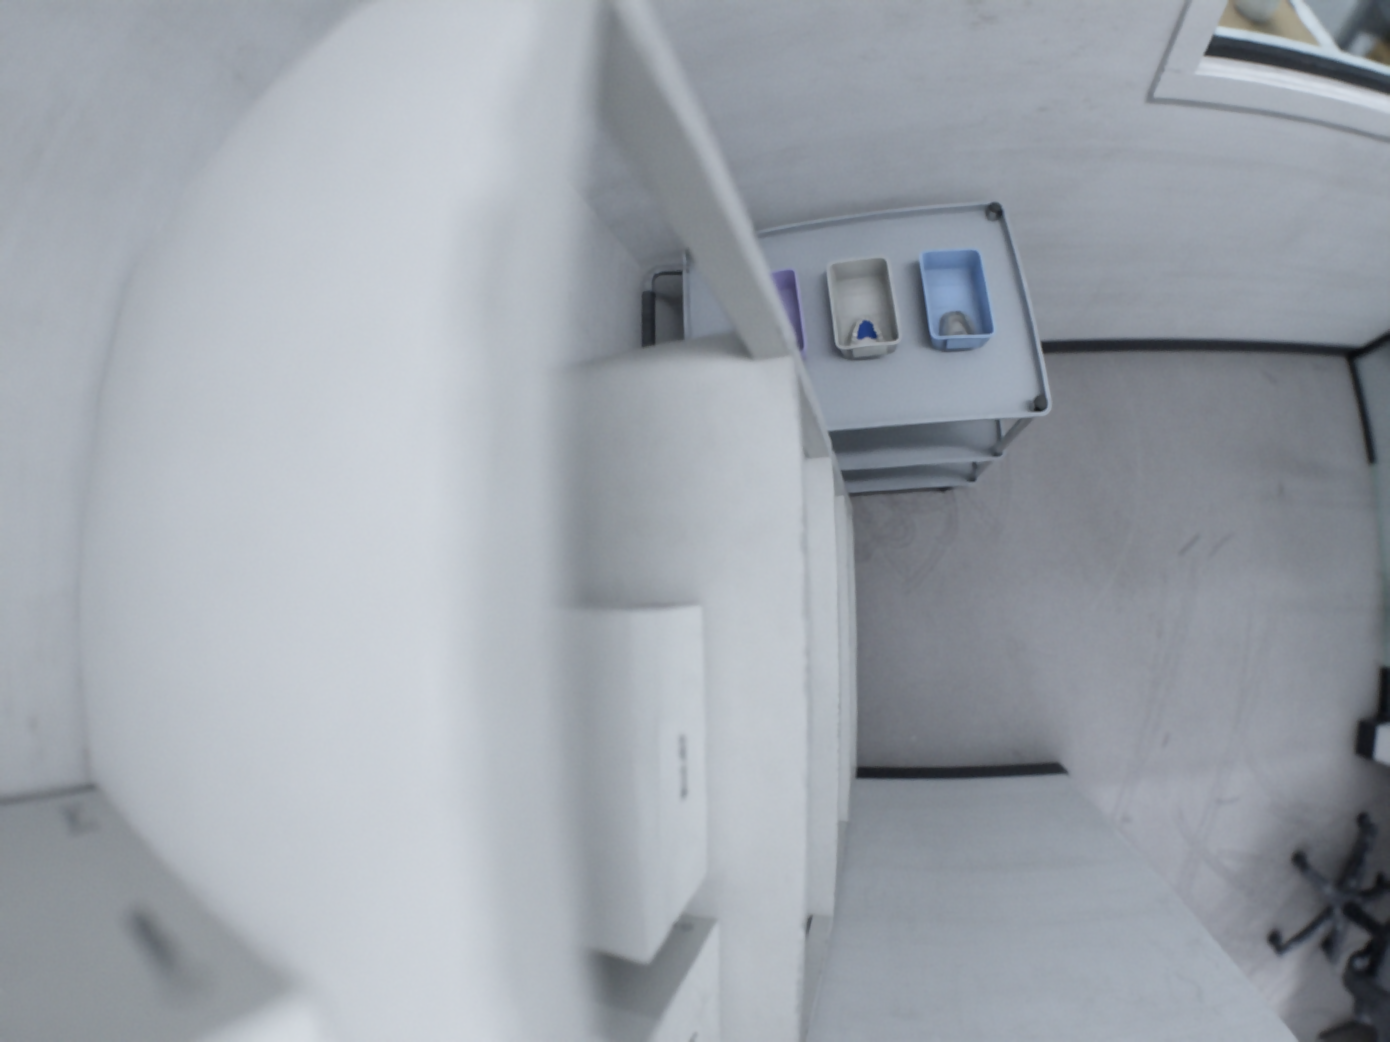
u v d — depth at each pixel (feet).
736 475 1.486
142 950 0.245
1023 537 4.872
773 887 1.351
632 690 1.049
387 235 0.276
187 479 0.376
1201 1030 1.060
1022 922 2.251
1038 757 4.615
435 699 0.226
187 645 0.355
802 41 1.738
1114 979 1.579
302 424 0.289
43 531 0.600
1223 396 4.056
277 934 0.291
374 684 0.243
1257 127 1.423
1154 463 4.373
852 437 3.990
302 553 0.277
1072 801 3.622
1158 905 1.982
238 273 0.380
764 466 1.459
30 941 0.178
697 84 2.017
